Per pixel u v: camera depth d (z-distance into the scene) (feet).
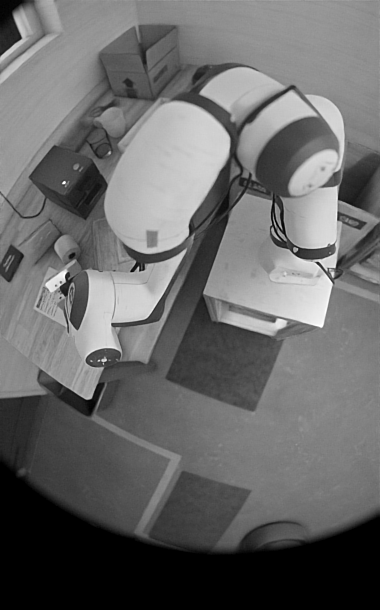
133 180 0.903
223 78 0.985
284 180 0.893
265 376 4.825
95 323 1.391
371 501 3.461
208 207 5.338
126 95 3.438
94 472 3.839
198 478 3.954
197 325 5.188
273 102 0.859
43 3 1.756
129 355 4.287
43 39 2.185
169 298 4.680
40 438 4.009
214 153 0.885
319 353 4.990
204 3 2.814
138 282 1.602
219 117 0.889
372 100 3.352
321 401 4.611
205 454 4.200
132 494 3.694
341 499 3.601
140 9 3.075
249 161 0.967
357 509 3.407
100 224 2.688
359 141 4.189
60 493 3.428
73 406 3.768
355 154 4.420
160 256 1.204
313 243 1.762
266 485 3.894
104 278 1.476
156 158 0.852
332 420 4.439
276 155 0.854
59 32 2.209
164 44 2.936
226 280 2.931
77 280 1.419
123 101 3.457
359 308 5.318
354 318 5.241
